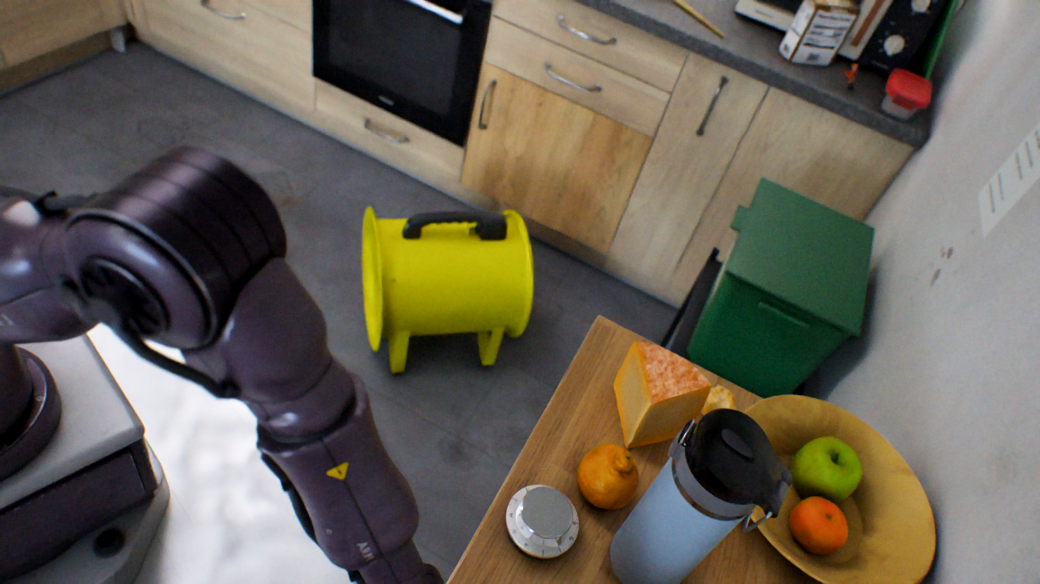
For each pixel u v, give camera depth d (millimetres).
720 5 1882
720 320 1413
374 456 365
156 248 263
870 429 880
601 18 1822
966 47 1688
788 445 892
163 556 677
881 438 874
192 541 692
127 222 261
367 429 354
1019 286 895
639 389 834
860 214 1833
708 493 569
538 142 2142
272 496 740
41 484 537
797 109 1742
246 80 2627
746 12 1830
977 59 1552
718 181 1956
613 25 1820
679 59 1797
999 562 681
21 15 2252
